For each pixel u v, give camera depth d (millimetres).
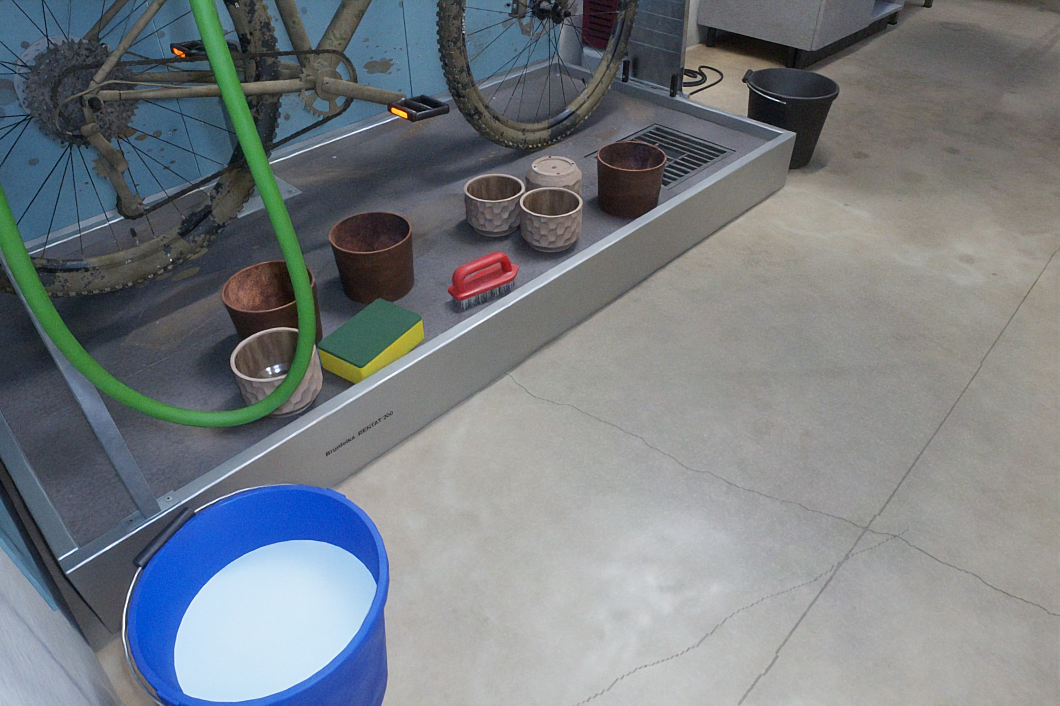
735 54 3086
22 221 1548
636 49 2272
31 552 1028
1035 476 1251
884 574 1102
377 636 836
